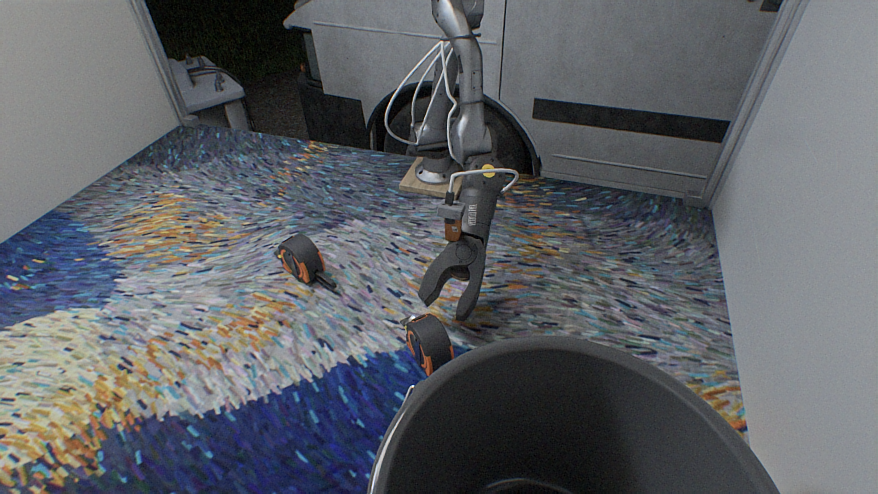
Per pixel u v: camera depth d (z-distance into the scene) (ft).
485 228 2.575
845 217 1.804
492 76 5.943
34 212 3.560
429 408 1.554
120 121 4.077
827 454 1.627
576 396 1.765
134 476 2.143
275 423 2.317
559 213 3.492
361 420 2.318
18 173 3.406
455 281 3.002
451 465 1.806
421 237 3.327
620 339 2.640
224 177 3.958
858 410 1.520
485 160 2.632
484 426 1.832
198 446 2.240
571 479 2.012
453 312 2.813
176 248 3.302
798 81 2.459
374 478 1.334
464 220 2.567
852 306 1.656
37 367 2.593
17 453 2.236
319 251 2.938
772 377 2.106
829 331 1.758
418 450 1.557
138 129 4.257
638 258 3.118
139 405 2.407
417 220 3.470
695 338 2.633
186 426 2.317
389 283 3.003
